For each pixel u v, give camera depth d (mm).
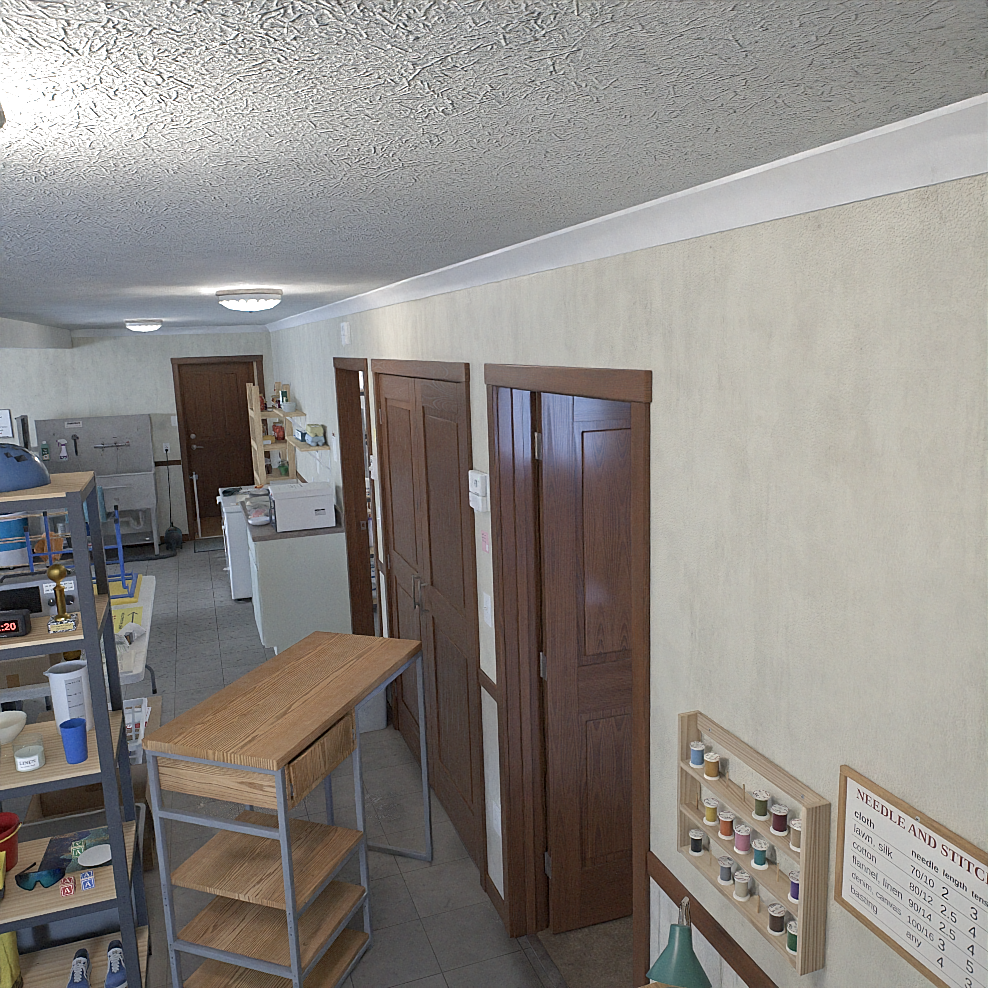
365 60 792
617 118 1035
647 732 2002
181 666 5973
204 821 2664
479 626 3209
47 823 3387
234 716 2815
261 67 802
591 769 3080
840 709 1385
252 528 6075
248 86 859
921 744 1231
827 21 732
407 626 4426
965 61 857
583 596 2964
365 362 4726
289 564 5925
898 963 1314
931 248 1136
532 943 3114
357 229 1952
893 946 1302
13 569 8845
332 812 3774
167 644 6431
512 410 2802
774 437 1479
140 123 984
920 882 1247
